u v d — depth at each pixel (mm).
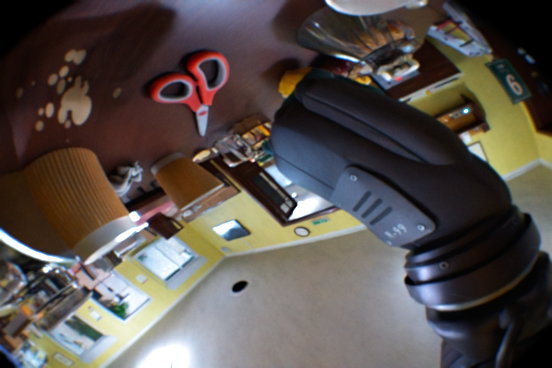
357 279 1937
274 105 355
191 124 242
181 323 2824
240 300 2826
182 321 2892
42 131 68
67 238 99
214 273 4737
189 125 242
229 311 2625
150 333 2802
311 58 187
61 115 71
